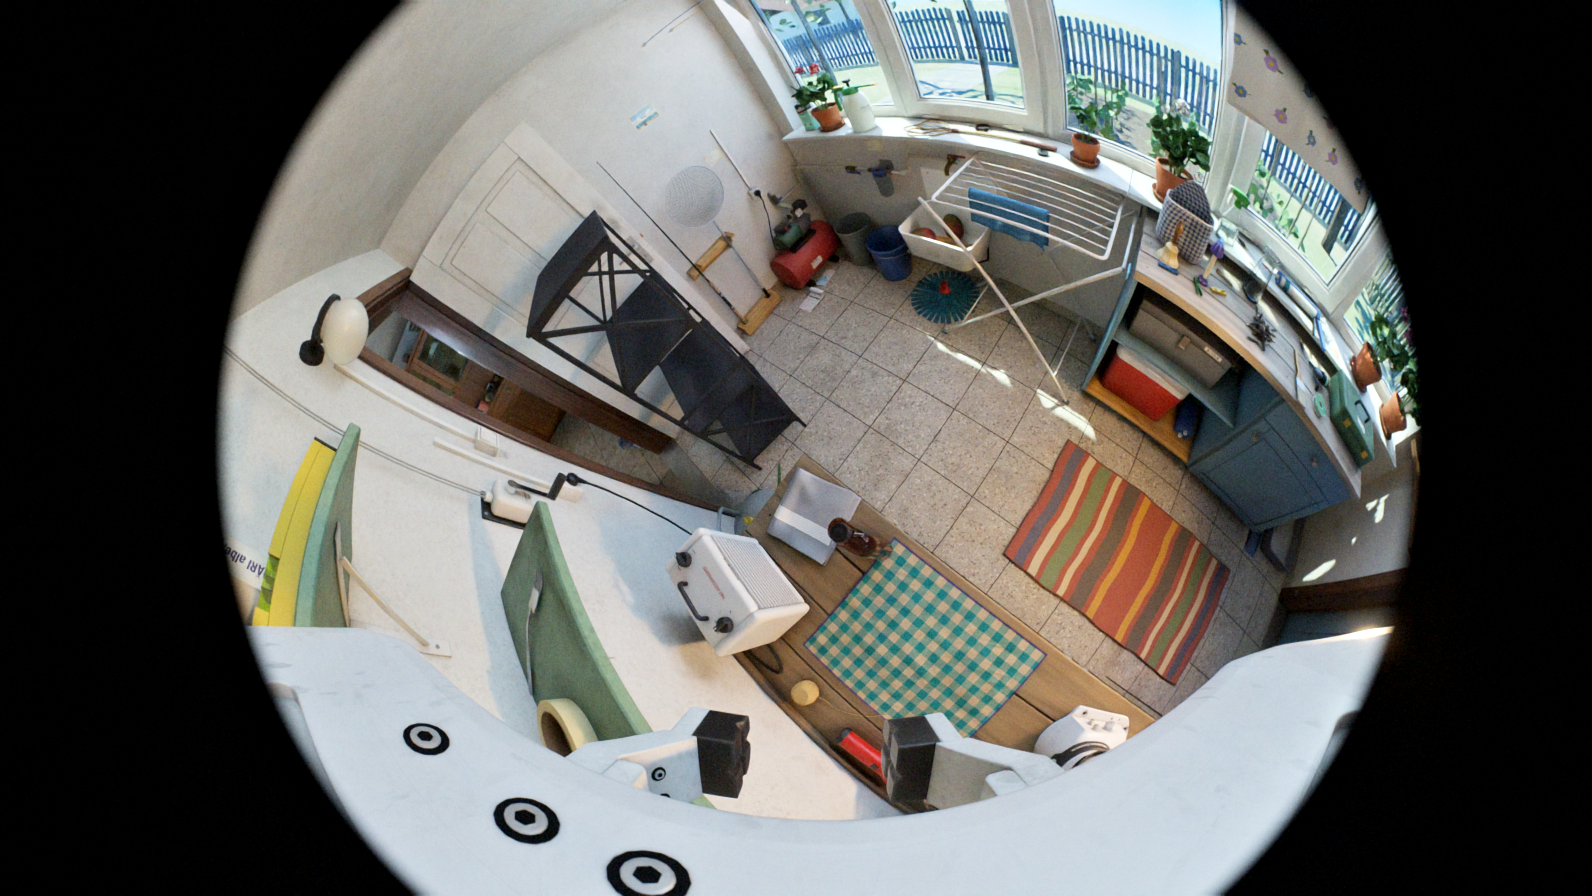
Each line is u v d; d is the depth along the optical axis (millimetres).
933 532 1424
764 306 2196
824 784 453
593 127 901
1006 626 547
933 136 1003
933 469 1520
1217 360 580
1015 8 325
